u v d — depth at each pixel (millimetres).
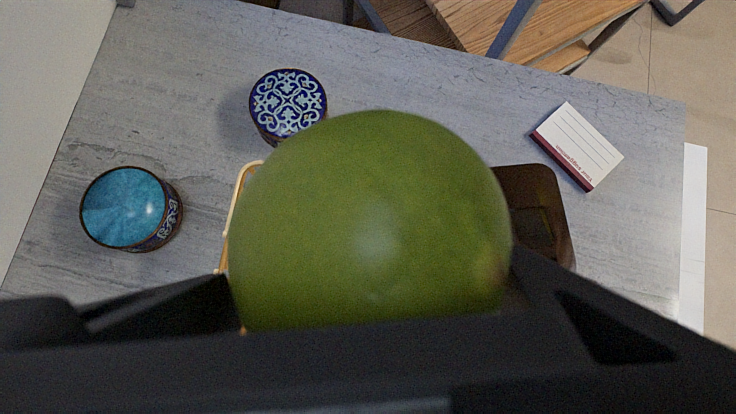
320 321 62
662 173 461
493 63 478
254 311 71
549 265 82
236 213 79
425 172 63
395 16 1024
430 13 1032
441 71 472
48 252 402
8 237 388
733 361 58
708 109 1315
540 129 454
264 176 75
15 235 395
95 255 404
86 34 429
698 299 435
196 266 408
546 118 467
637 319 67
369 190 61
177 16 466
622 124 471
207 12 470
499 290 72
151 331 65
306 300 62
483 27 777
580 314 74
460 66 475
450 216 62
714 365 58
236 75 455
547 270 81
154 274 403
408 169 63
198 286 81
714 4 1406
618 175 457
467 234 63
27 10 356
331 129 73
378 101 459
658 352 63
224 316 92
